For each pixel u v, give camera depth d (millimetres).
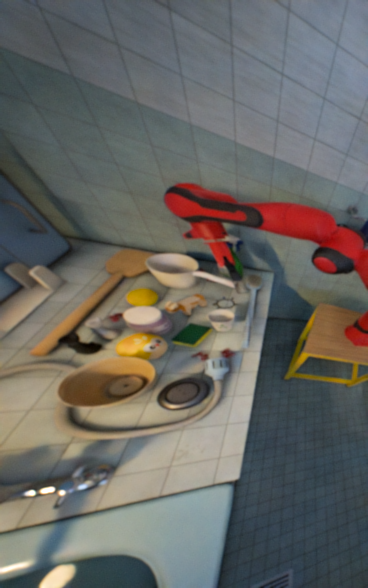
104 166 617
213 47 450
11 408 483
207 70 477
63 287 683
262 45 455
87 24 408
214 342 764
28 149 562
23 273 613
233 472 563
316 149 643
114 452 503
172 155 612
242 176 686
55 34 413
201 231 631
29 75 454
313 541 929
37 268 606
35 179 625
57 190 658
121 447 512
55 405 513
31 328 587
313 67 493
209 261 998
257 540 866
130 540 435
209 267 975
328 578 877
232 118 556
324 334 964
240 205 491
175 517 477
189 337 712
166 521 469
